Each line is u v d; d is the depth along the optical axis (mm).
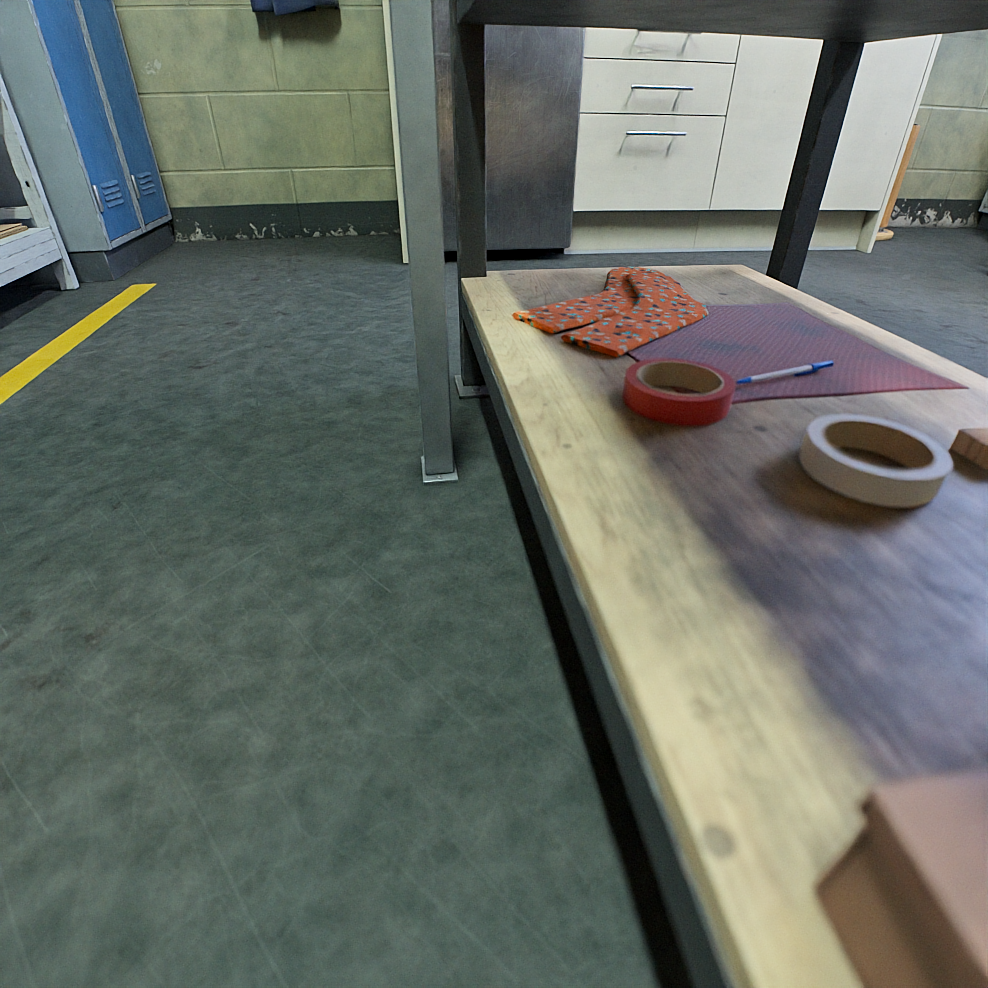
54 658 527
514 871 382
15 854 384
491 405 984
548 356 634
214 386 1050
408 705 491
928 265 1965
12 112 1388
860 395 554
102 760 444
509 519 713
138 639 548
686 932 226
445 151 1688
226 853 389
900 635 299
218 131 2034
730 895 198
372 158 2164
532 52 1579
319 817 411
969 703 263
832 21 647
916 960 151
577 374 591
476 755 453
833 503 400
